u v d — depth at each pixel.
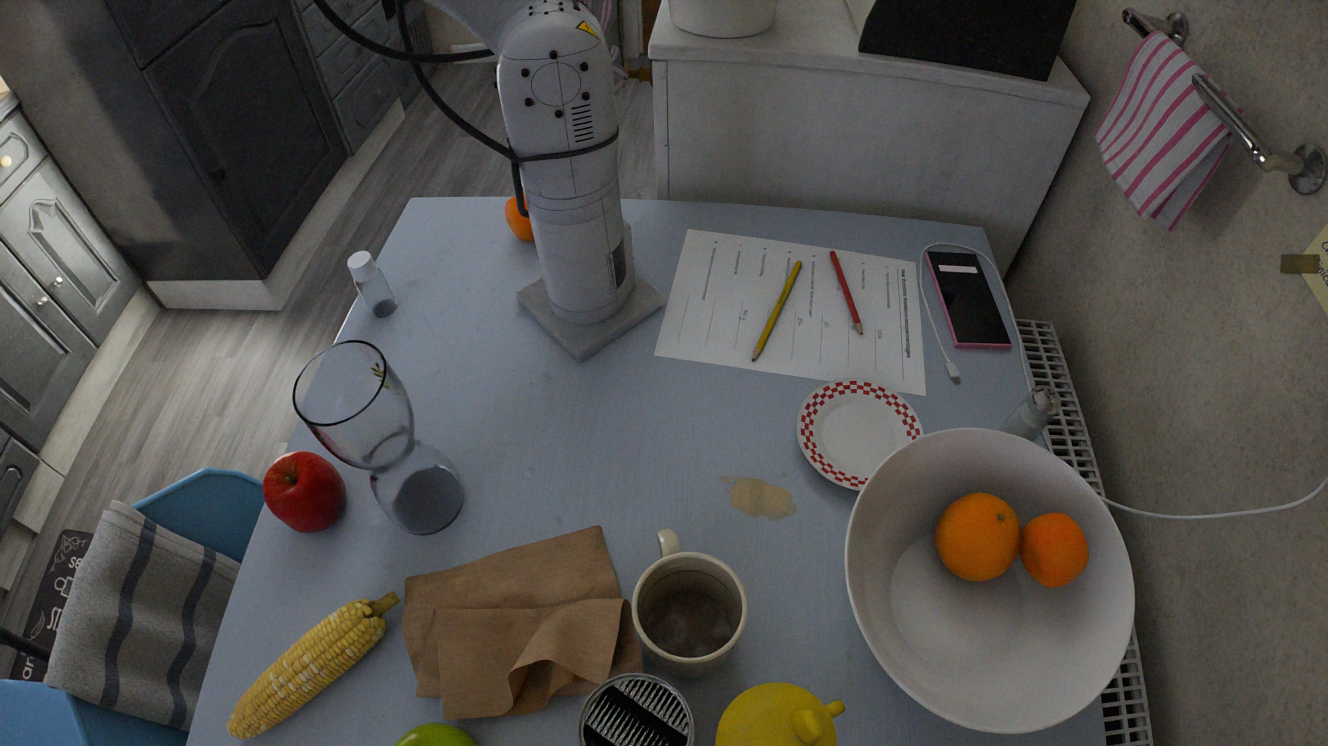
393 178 2.104
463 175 2.093
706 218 0.799
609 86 0.458
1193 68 0.414
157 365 1.607
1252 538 0.405
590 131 0.483
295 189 1.693
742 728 0.368
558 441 0.606
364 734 0.437
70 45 0.943
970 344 0.665
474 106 2.389
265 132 1.502
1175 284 0.537
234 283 1.628
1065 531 0.430
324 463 0.527
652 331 0.686
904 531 0.516
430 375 0.653
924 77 0.679
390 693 0.459
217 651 0.467
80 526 1.276
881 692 0.463
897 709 0.454
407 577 0.515
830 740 0.365
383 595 0.510
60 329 1.310
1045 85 0.661
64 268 1.308
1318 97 0.324
